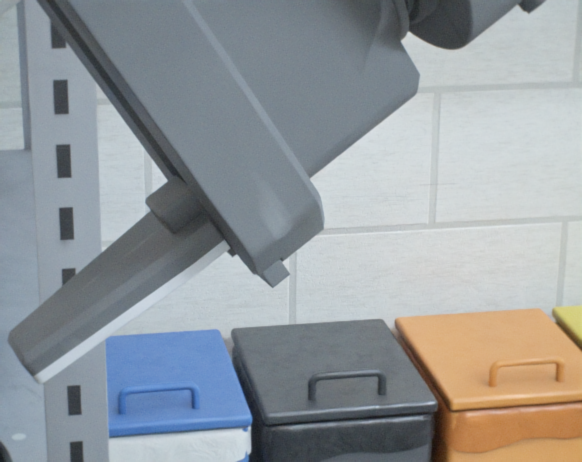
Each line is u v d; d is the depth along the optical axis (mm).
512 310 2340
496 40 2244
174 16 339
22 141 2160
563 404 2067
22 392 1104
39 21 808
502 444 2067
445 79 2250
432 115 2267
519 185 2332
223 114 351
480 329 2265
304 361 2145
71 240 853
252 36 350
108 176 2202
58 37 812
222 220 363
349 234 2307
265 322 2329
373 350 2185
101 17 332
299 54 357
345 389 2055
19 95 2136
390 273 2341
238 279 2296
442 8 373
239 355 2183
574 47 2273
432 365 2135
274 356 2161
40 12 806
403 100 372
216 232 372
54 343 370
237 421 1974
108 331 372
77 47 374
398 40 366
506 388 2062
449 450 2064
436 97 2259
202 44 343
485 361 2150
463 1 357
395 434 2029
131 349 2182
